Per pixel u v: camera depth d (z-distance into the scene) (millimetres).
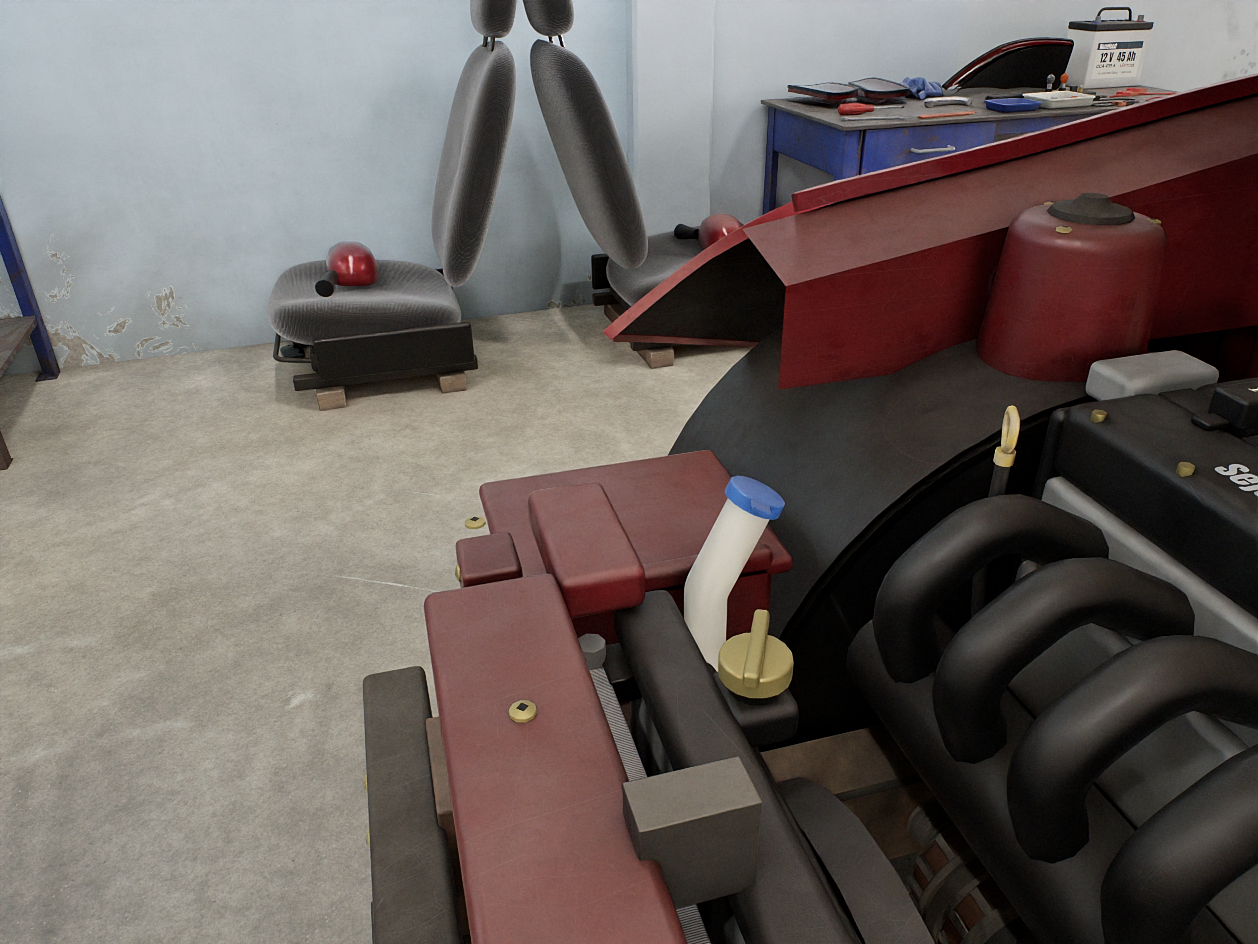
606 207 2403
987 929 746
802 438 999
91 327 2677
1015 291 898
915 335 972
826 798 575
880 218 976
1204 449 706
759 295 1151
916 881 829
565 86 2254
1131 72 3112
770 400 1077
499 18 2216
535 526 693
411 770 789
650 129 2838
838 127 2533
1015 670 641
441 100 2680
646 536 863
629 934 394
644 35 2702
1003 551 713
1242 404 720
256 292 2773
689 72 2793
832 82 2916
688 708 564
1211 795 494
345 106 2610
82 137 2449
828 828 541
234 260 2712
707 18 2734
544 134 2815
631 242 2459
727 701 572
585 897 410
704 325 1148
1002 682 642
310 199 2697
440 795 747
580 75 2240
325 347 2341
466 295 2977
